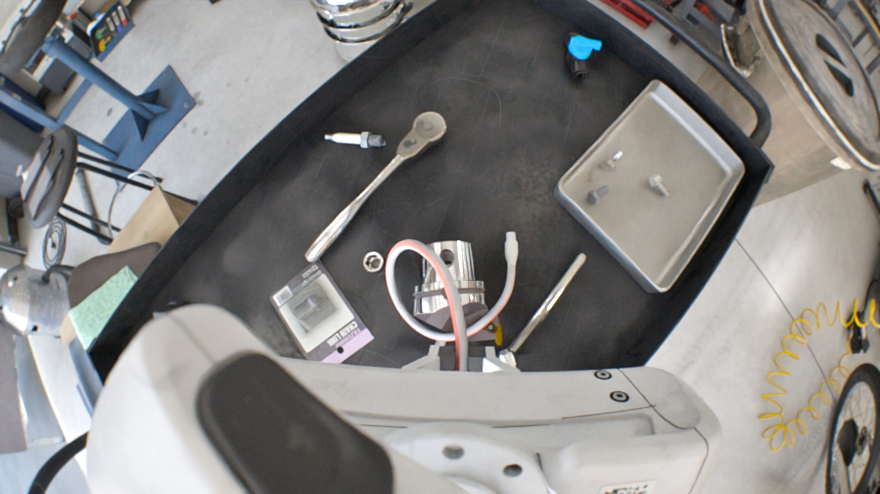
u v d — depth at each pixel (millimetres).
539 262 341
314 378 146
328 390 137
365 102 398
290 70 1382
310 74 1363
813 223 989
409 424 120
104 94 1581
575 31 368
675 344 1003
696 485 77
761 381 916
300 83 1359
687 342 998
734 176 317
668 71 327
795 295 953
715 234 318
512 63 388
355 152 386
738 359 953
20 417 908
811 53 398
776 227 1019
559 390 133
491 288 341
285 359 163
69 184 719
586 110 367
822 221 982
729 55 557
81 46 1561
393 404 129
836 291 910
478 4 413
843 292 900
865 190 938
